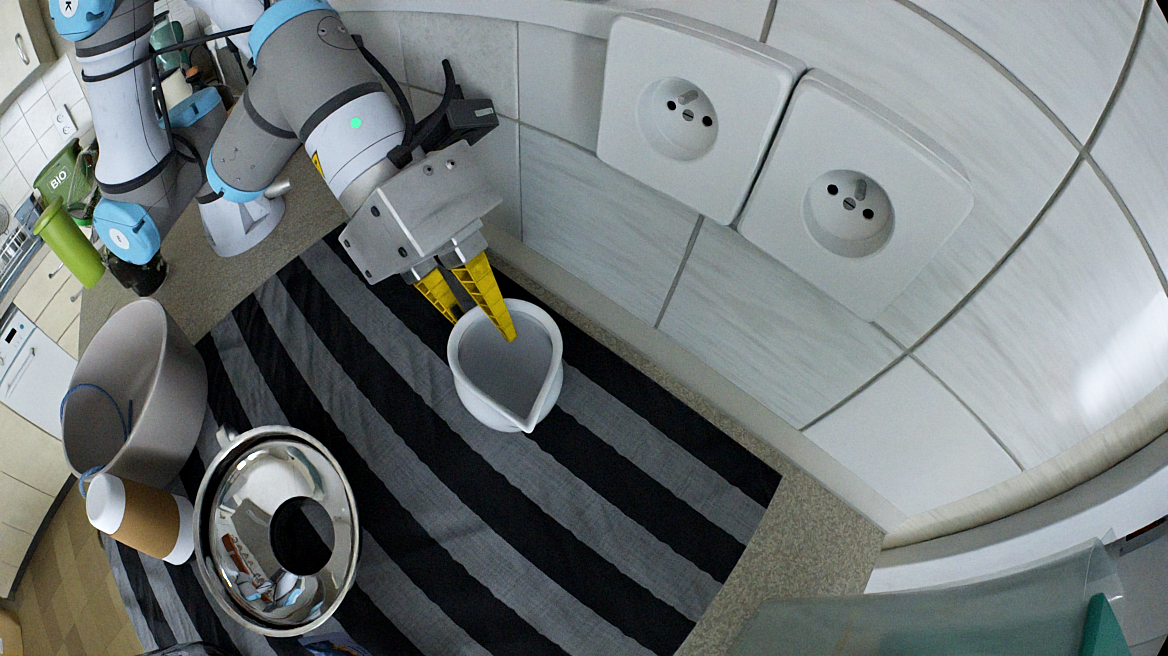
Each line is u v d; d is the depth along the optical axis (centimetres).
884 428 20.1
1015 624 22.7
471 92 27.1
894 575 24.5
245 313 34.6
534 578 23.4
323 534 23.7
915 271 10.8
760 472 27.7
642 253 27.3
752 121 12.4
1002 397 11.7
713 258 23.2
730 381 29.4
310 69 15.8
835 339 19.8
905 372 16.9
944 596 54.3
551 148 26.1
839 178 12.4
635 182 23.4
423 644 20.1
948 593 53.5
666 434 29.6
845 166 10.8
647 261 27.5
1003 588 34.9
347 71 17.0
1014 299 9.4
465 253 20.7
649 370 32.9
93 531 72.2
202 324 33.7
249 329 33.5
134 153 17.7
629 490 27.1
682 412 30.7
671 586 23.0
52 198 46.4
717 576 23.2
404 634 20.3
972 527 17.0
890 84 9.7
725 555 24.1
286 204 45.2
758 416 28.7
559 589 23.0
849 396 21.5
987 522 15.4
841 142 10.4
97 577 61.3
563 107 22.8
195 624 16.8
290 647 18.1
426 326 34.5
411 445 28.4
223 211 35.5
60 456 68.7
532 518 25.8
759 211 14.9
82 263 33.1
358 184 19.1
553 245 34.0
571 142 24.9
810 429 25.8
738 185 14.8
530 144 27.2
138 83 14.1
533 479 27.4
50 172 41.0
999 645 23.2
